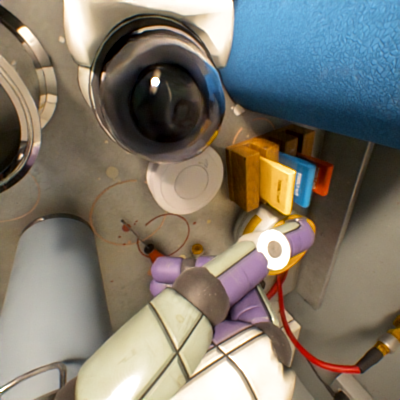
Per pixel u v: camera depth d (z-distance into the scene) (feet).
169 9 0.374
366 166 1.314
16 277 0.636
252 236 0.317
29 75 0.501
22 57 0.509
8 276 0.939
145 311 0.239
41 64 0.659
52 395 0.395
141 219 1.107
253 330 0.246
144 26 0.394
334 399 2.251
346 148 1.335
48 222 0.818
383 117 0.498
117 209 1.022
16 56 0.476
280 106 0.768
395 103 0.455
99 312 0.593
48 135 0.769
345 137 1.315
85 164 0.868
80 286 0.618
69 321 0.518
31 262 0.660
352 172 1.359
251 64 0.742
